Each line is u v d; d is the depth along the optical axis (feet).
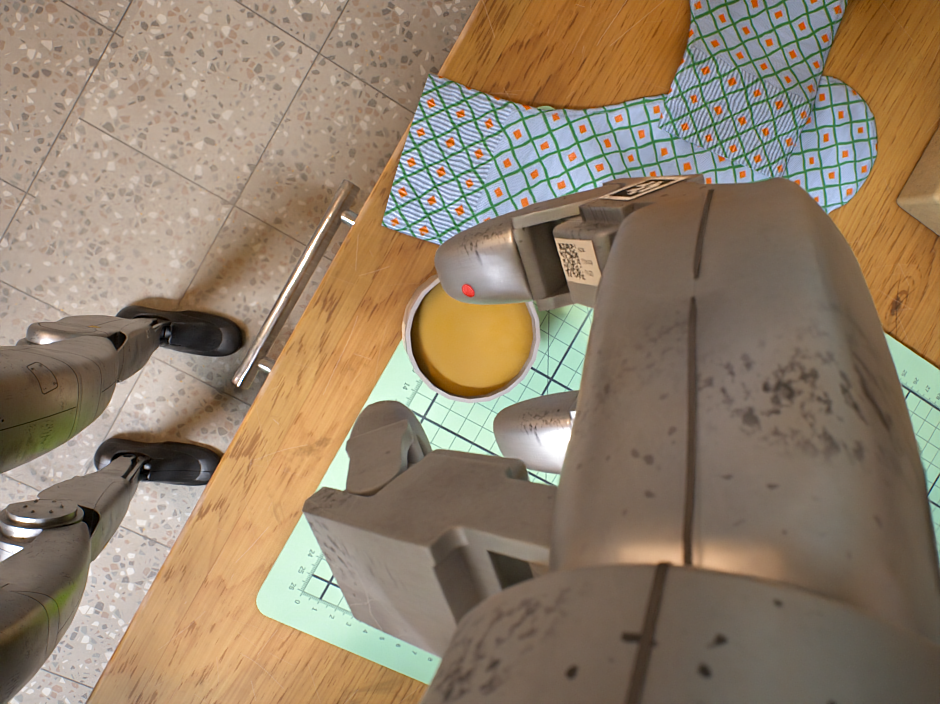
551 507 0.302
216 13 3.467
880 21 1.145
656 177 0.485
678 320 0.253
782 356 0.222
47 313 3.509
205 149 3.544
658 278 0.281
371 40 3.621
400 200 1.032
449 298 0.978
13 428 1.625
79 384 1.890
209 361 3.688
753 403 0.216
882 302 1.217
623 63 1.074
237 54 3.511
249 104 3.553
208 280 3.632
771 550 0.182
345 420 1.069
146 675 1.065
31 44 3.335
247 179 3.601
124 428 3.653
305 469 1.067
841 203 1.169
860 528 0.185
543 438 0.612
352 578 0.376
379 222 1.038
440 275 0.602
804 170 1.147
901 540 0.190
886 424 0.212
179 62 3.465
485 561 0.312
